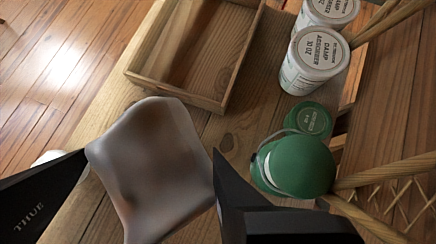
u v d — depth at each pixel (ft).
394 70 1.146
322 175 0.910
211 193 0.362
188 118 0.442
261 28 1.825
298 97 1.637
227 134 1.552
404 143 0.897
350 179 0.854
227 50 1.739
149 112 0.364
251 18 1.833
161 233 0.312
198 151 0.405
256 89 1.657
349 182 0.857
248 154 1.509
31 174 0.299
